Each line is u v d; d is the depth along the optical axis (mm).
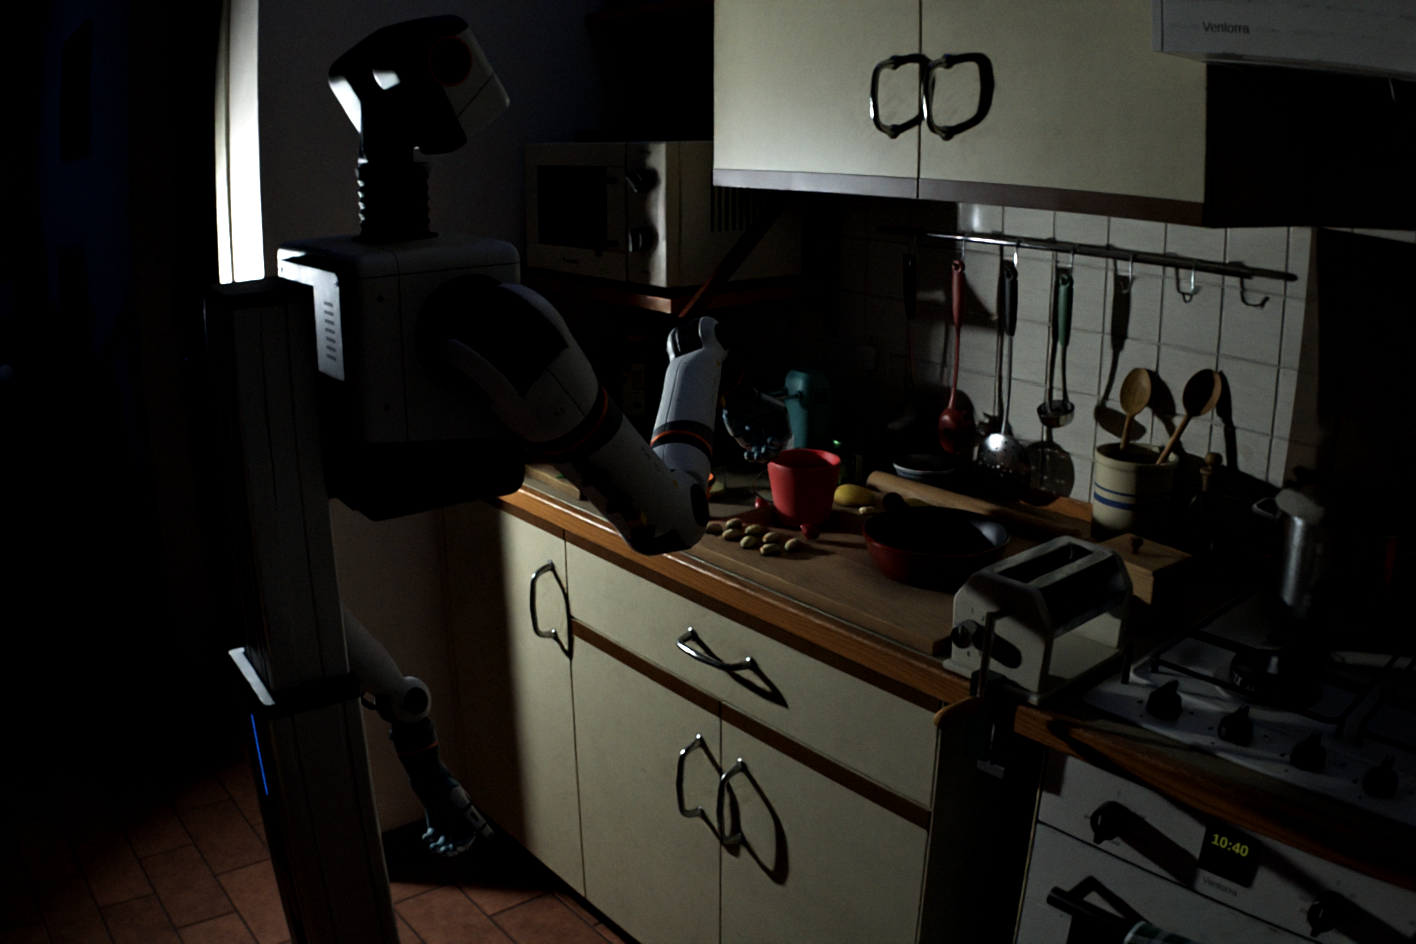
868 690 1412
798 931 1609
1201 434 1604
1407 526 1213
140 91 2687
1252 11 975
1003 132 1402
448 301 1085
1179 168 1223
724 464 1883
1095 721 1162
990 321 1869
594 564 1848
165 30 2686
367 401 1083
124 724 2851
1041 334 1796
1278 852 993
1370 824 920
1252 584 1419
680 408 1412
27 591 3168
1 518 3073
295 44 1876
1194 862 1074
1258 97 1265
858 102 1577
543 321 1112
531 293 1044
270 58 1852
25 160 4459
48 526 3187
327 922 1237
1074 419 1776
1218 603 1453
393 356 1086
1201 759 1072
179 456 2996
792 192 1982
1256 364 1514
